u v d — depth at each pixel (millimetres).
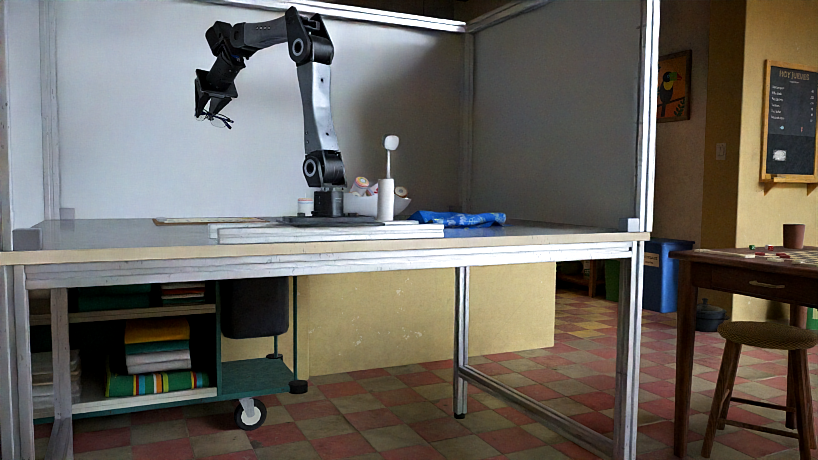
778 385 3001
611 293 5184
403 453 2204
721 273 2024
